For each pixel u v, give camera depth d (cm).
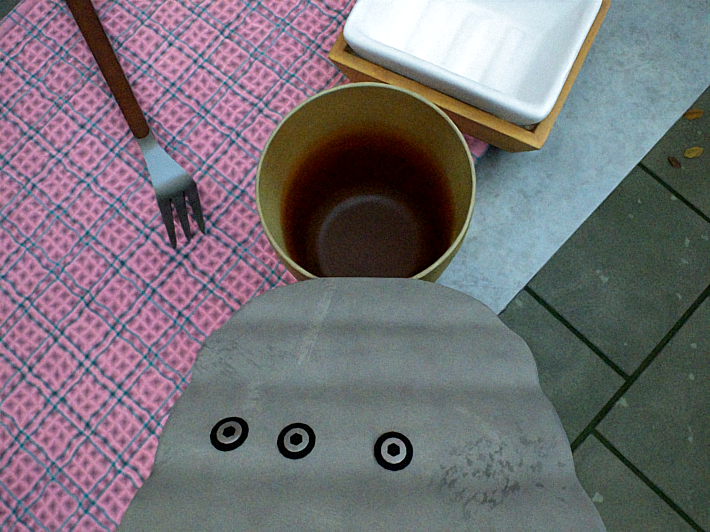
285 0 29.1
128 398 24.8
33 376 25.2
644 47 28.0
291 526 8.2
